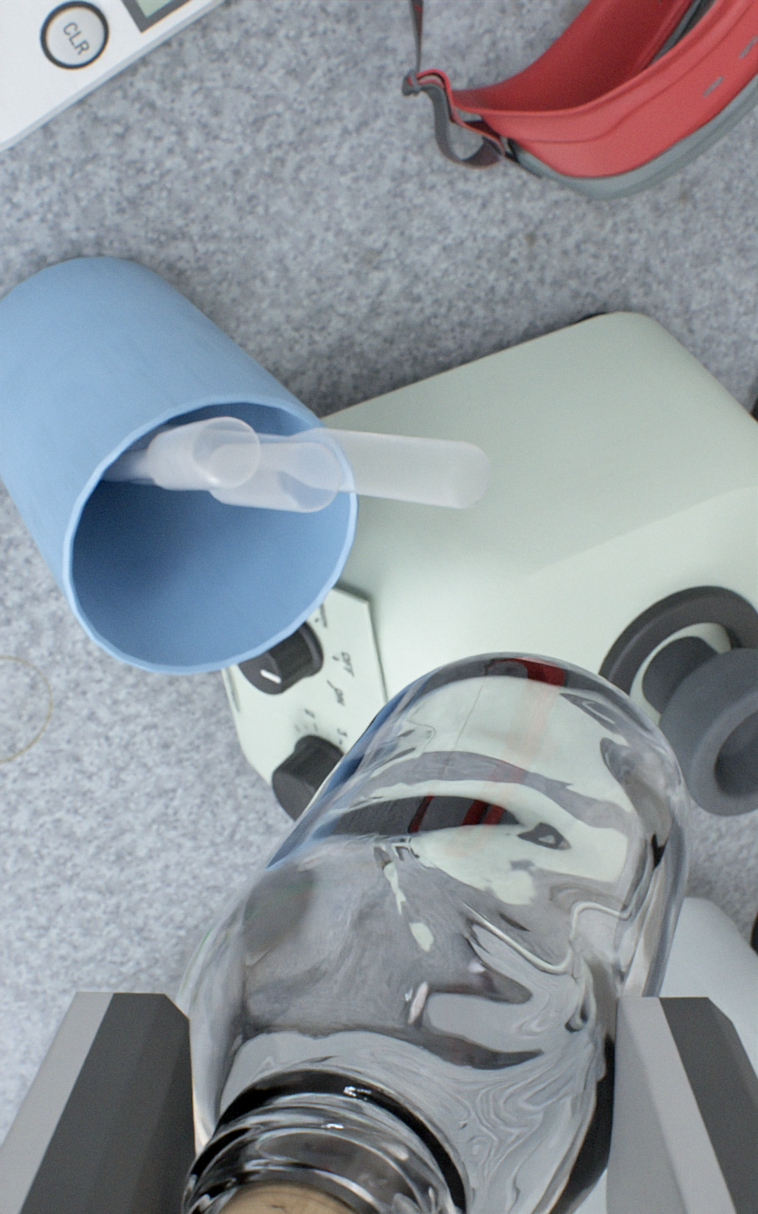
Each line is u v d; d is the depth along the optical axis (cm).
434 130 46.2
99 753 52.2
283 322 47.3
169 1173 12.8
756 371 56.0
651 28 46.6
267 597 41.5
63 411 38.2
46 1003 56.5
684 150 41.9
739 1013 59.0
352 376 49.2
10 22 37.8
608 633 45.2
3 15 37.7
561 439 46.0
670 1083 12.5
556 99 45.2
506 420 46.7
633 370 47.9
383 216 46.9
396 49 44.4
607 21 45.7
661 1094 12.3
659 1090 12.3
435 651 43.8
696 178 50.9
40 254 43.1
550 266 50.2
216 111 43.1
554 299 50.9
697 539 44.9
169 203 43.9
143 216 43.8
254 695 49.3
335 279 47.3
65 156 42.0
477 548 43.3
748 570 46.3
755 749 45.9
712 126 41.7
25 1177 10.9
